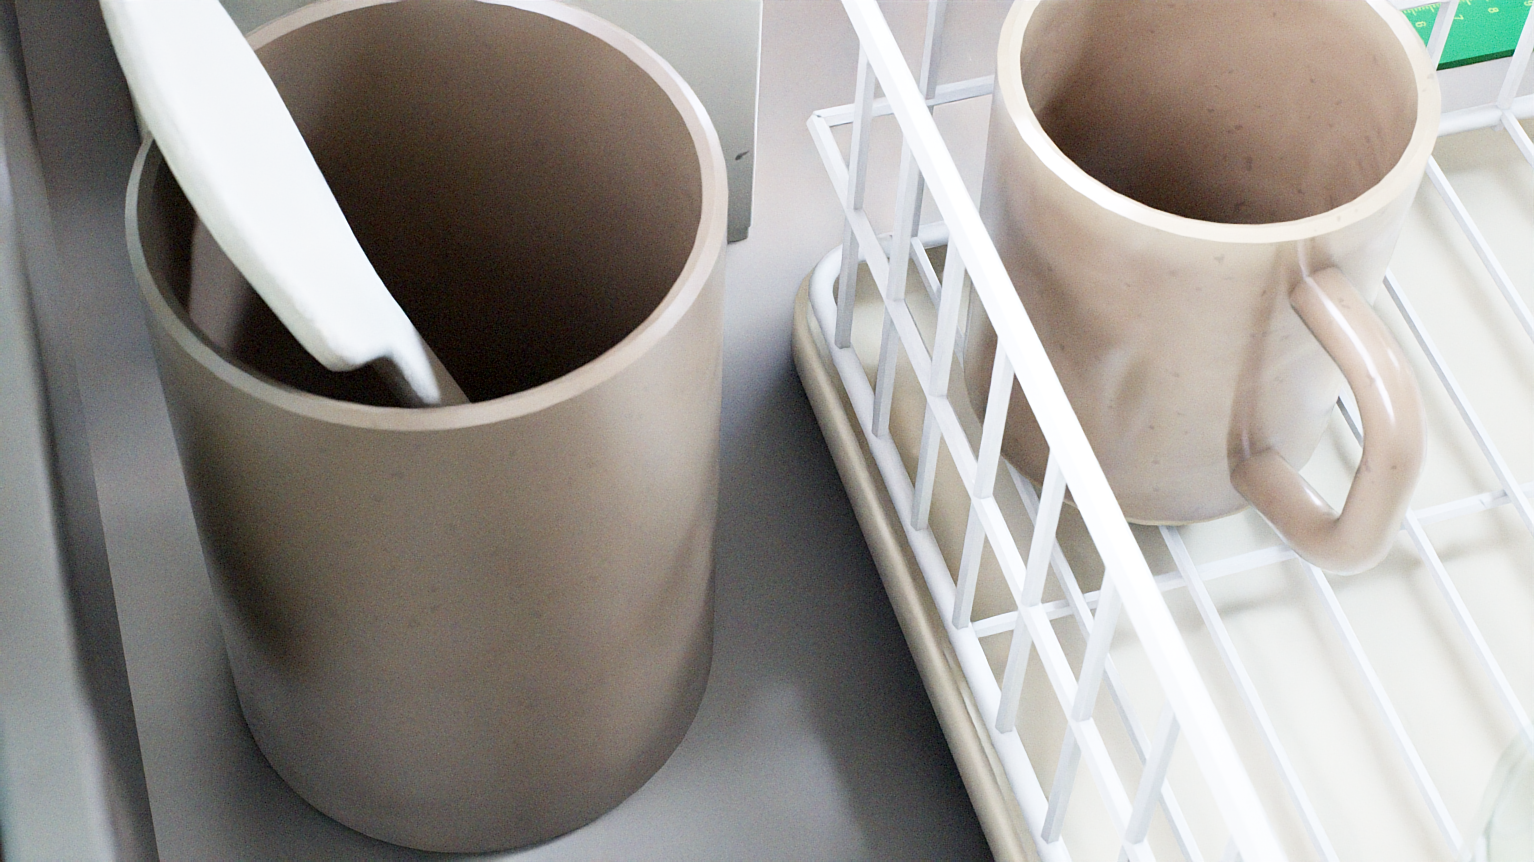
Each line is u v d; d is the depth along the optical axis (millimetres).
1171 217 438
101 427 548
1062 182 445
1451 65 627
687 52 530
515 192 475
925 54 513
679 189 438
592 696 458
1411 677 518
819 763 505
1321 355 475
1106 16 494
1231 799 370
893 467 518
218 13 404
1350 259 451
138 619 520
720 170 415
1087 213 446
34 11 622
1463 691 516
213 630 519
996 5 636
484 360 516
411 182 472
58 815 398
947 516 537
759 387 561
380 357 414
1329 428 555
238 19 488
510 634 430
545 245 484
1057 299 468
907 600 509
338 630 431
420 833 483
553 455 396
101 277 573
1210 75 509
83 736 407
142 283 397
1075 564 531
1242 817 368
